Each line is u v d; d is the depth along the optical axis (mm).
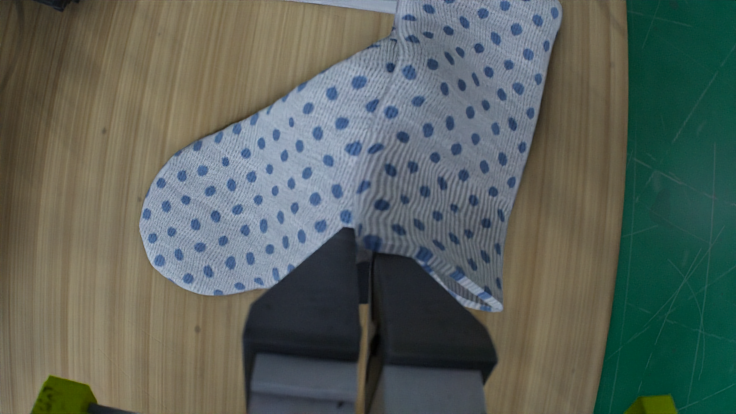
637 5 1025
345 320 115
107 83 225
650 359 1007
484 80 195
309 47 221
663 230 1012
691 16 1019
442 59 180
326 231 184
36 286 224
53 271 224
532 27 197
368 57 175
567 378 212
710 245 1006
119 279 222
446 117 180
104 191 223
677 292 1007
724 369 996
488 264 176
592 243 213
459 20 192
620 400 1007
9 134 227
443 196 179
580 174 214
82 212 224
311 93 181
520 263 215
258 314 111
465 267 163
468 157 189
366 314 217
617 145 214
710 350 999
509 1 194
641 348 1008
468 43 194
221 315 219
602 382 1010
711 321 1001
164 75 223
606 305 212
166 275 215
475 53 195
